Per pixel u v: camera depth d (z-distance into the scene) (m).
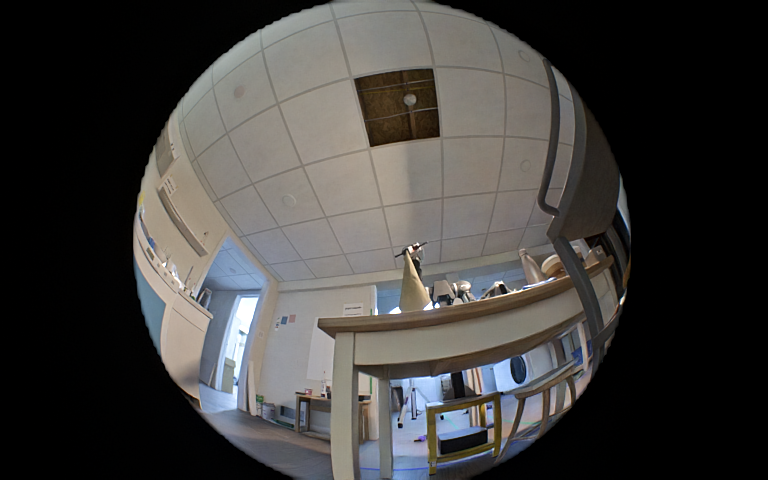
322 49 0.832
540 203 0.388
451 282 2.418
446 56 0.884
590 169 0.230
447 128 1.335
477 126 1.297
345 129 1.344
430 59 0.921
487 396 0.650
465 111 1.214
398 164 1.583
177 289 0.601
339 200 1.840
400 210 1.947
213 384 1.783
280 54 0.782
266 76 0.907
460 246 2.364
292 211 1.909
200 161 1.307
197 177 1.429
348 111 1.238
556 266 0.495
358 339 0.480
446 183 1.717
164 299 0.479
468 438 0.541
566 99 0.792
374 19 0.641
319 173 1.617
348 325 0.462
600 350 0.142
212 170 1.424
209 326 2.664
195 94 0.670
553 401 0.770
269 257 2.452
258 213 1.896
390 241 2.270
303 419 1.559
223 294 3.202
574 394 0.239
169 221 1.051
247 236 2.144
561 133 1.145
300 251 2.371
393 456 0.782
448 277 2.478
